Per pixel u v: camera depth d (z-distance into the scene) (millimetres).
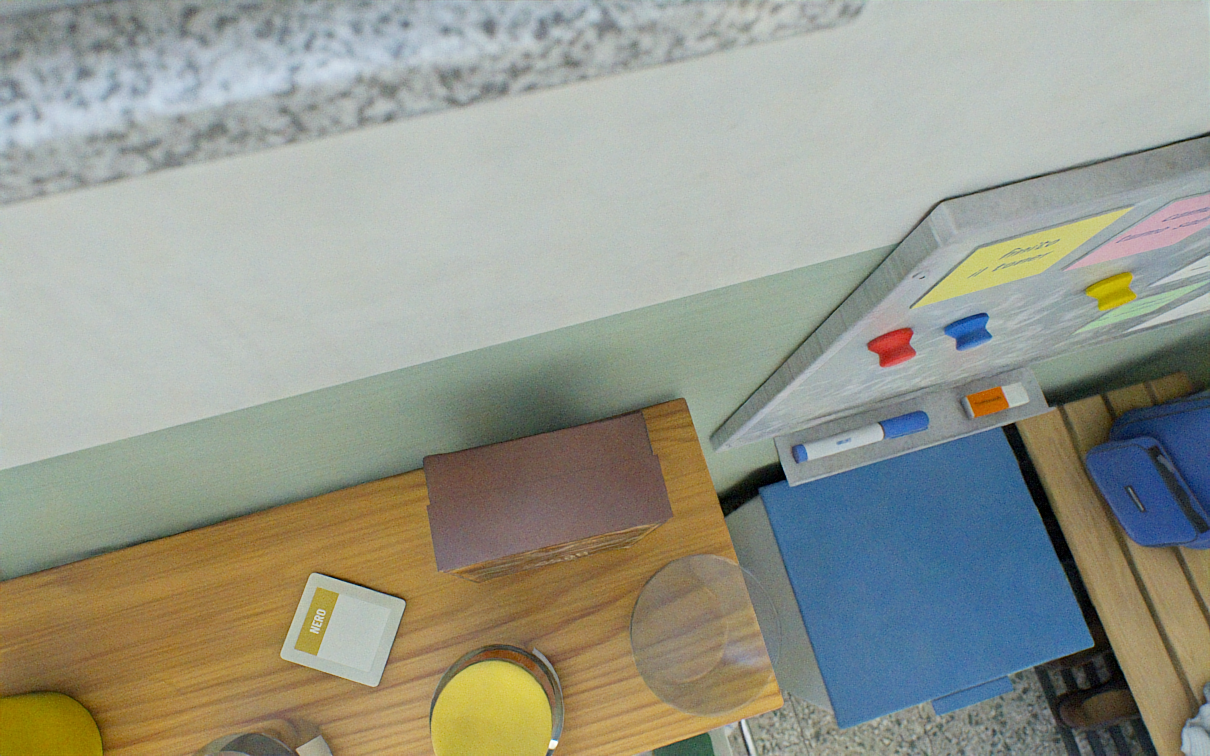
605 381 439
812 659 1139
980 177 302
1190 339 1203
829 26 158
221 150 142
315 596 462
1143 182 316
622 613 474
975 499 1162
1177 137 322
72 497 364
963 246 340
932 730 1614
